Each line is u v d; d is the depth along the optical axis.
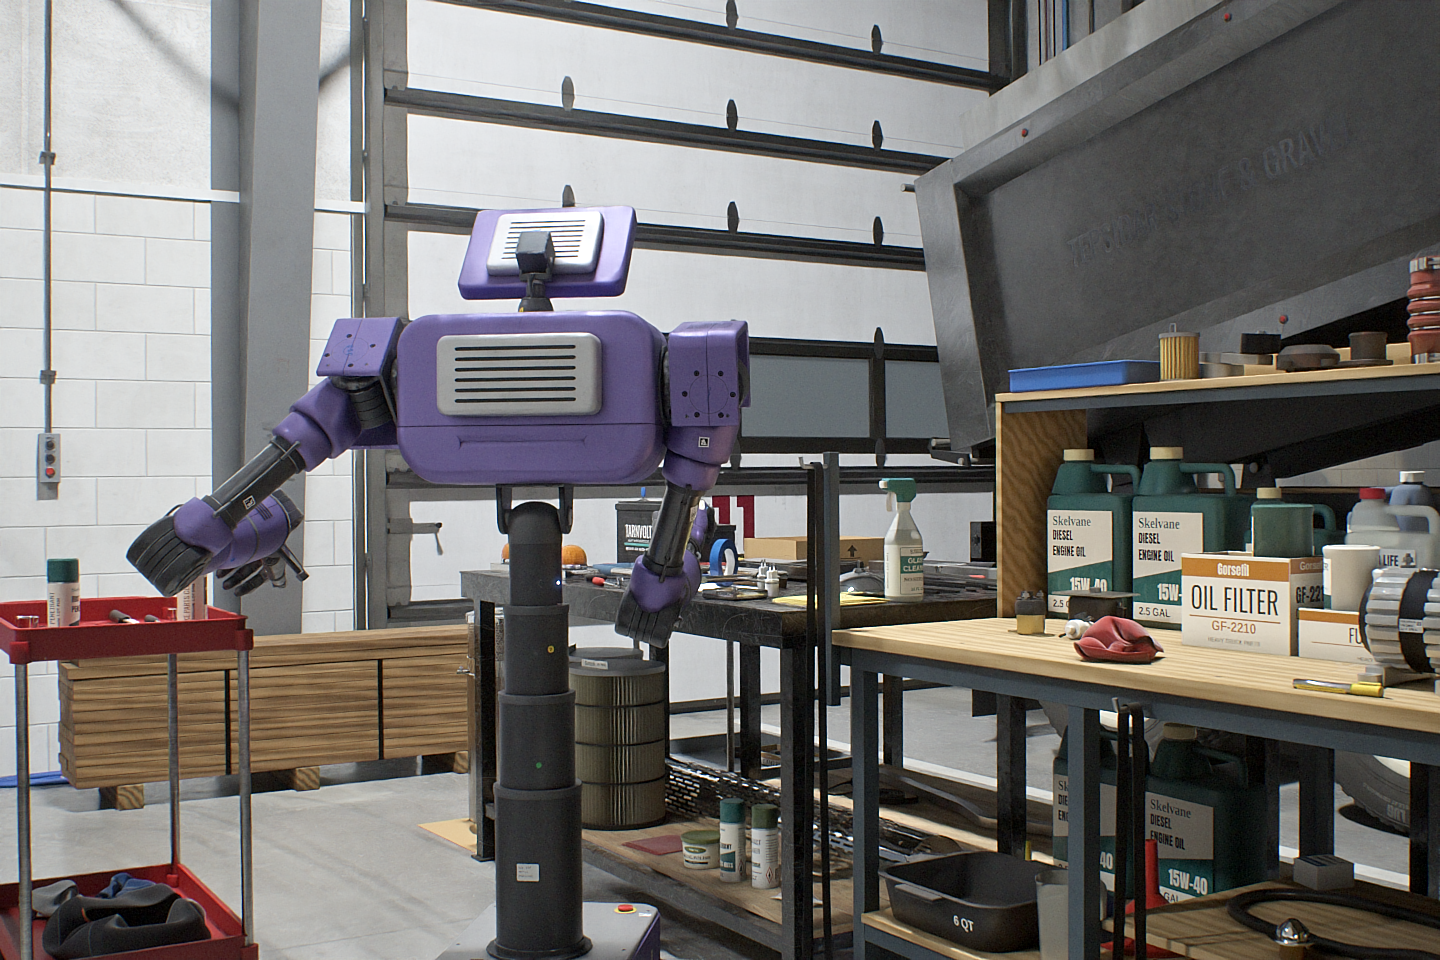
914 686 8.634
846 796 4.825
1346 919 2.630
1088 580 3.343
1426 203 4.995
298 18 6.073
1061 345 6.442
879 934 3.137
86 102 6.391
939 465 8.728
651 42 7.757
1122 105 6.069
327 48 6.933
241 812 3.374
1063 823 3.380
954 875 3.262
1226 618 2.792
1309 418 6.189
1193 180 5.830
